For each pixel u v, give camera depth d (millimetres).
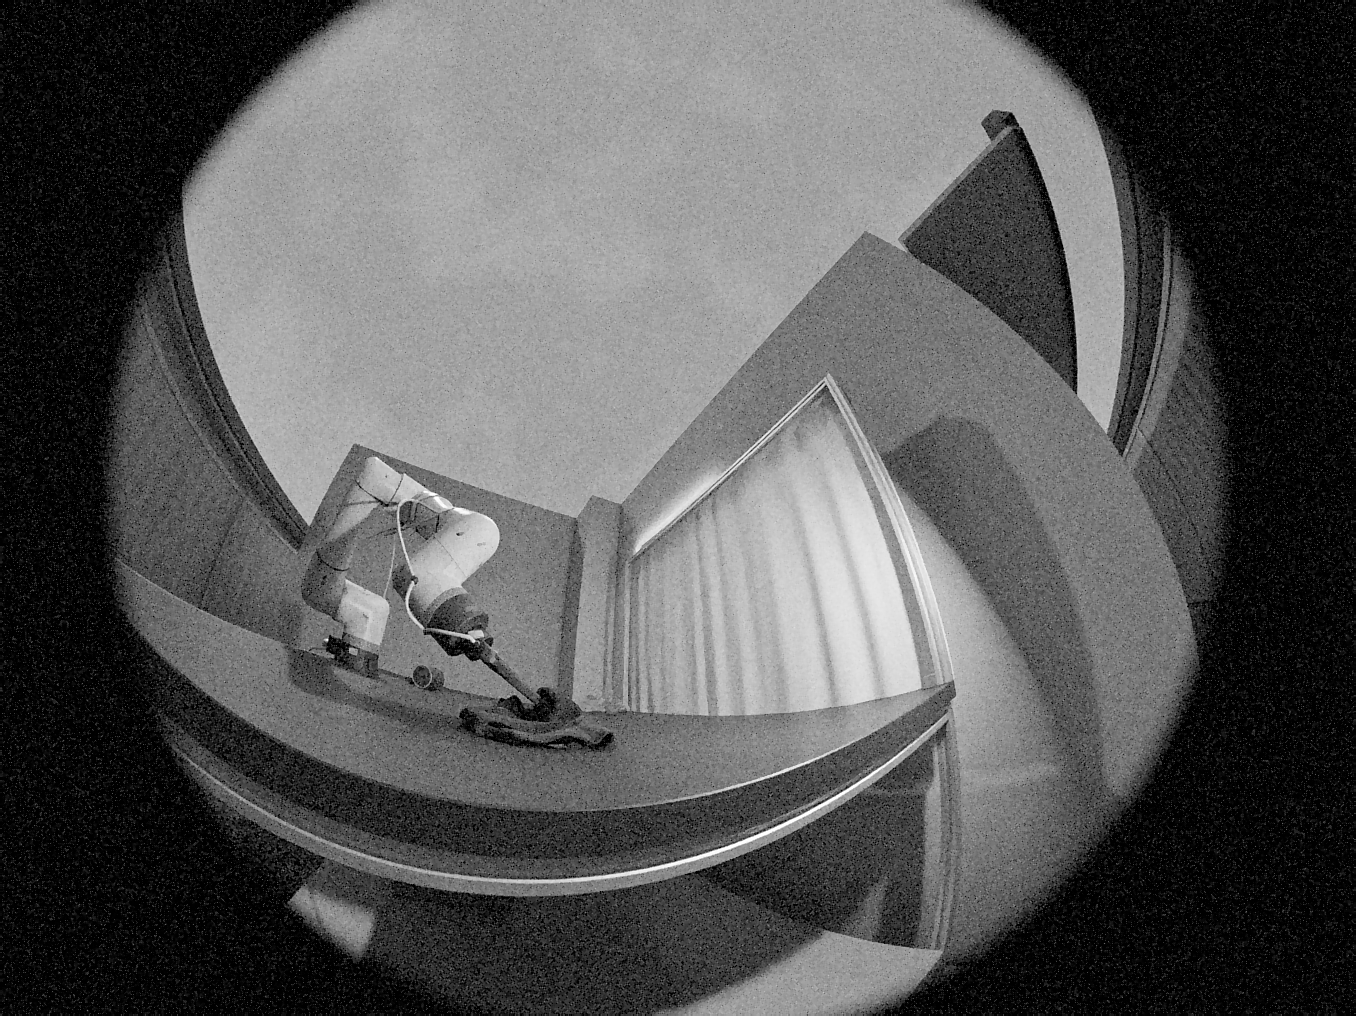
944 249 800
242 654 119
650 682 1443
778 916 328
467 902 272
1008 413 532
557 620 2471
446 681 1734
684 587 1474
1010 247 675
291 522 3113
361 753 100
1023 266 713
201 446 814
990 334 586
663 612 1551
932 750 445
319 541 1593
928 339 788
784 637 866
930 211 702
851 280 1151
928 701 337
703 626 1259
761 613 995
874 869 347
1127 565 193
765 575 1031
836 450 921
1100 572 253
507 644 2143
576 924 313
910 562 582
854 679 629
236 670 80
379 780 80
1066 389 378
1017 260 705
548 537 2832
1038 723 260
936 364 754
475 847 83
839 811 542
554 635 2387
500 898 325
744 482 1290
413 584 416
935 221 722
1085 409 330
